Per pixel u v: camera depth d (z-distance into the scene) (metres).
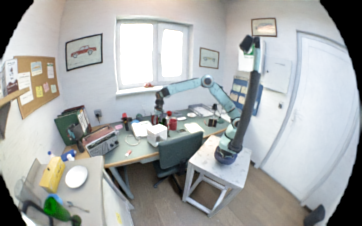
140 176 1.289
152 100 1.313
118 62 1.018
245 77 1.319
